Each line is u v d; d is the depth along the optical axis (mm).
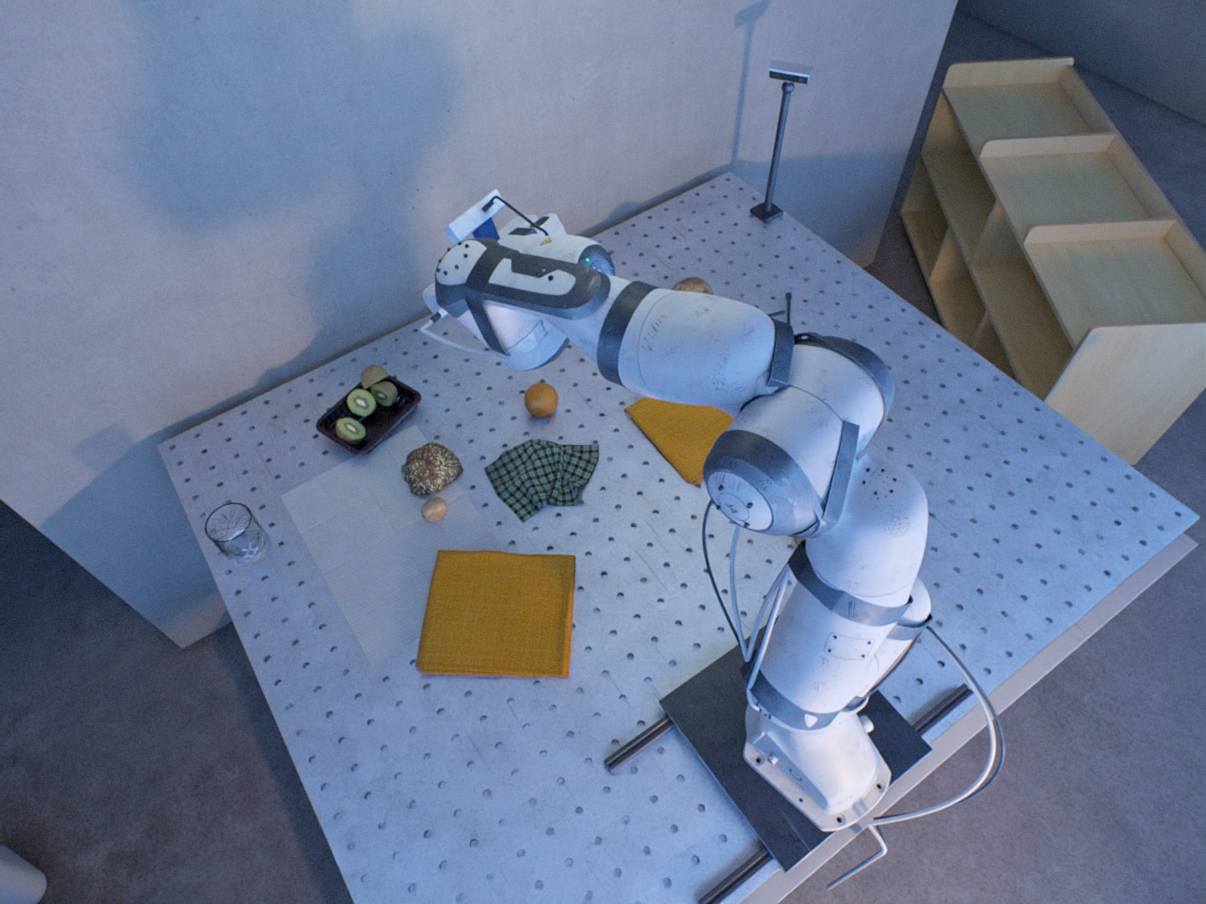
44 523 1642
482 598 1371
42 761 2013
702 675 1259
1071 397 2057
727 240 1910
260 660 1336
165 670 2141
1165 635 2069
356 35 1337
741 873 1099
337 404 1611
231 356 1626
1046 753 1912
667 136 1911
